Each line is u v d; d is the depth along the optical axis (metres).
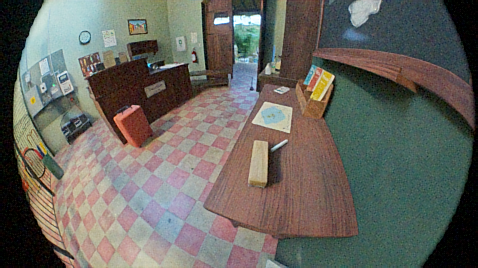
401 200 0.064
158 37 2.780
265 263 0.424
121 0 1.181
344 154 0.282
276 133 0.393
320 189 0.219
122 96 1.088
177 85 2.061
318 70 0.524
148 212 0.619
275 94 0.700
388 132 0.137
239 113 1.939
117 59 0.999
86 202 0.411
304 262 0.212
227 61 3.438
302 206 0.192
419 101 0.067
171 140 1.351
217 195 0.217
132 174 0.868
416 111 0.073
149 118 1.580
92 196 0.499
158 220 0.591
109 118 0.945
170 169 1.005
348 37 0.269
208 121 1.728
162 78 1.683
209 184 0.922
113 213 0.490
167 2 2.446
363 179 0.176
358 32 0.210
